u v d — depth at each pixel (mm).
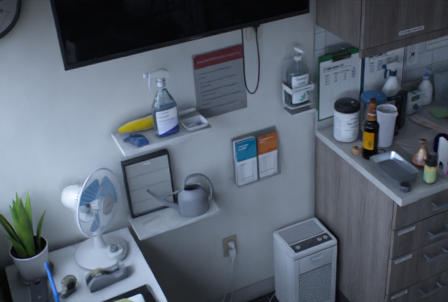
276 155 2859
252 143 2765
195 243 2931
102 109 2418
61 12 2050
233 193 2889
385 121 2660
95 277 2361
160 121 2375
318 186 3050
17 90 2242
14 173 2384
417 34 2474
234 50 2544
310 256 2930
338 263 3078
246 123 2738
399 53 2893
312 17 2631
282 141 2871
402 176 2538
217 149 2736
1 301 2367
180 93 2531
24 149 2357
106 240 2577
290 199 3060
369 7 2315
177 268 2956
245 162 2796
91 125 2429
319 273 3019
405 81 3024
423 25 2466
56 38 2216
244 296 3234
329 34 2706
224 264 3074
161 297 2327
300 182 3036
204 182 2789
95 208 2395
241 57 2573
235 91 2637
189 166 2715
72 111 2369
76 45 2122
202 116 2503
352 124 2738
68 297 2359
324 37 2703
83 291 2381
